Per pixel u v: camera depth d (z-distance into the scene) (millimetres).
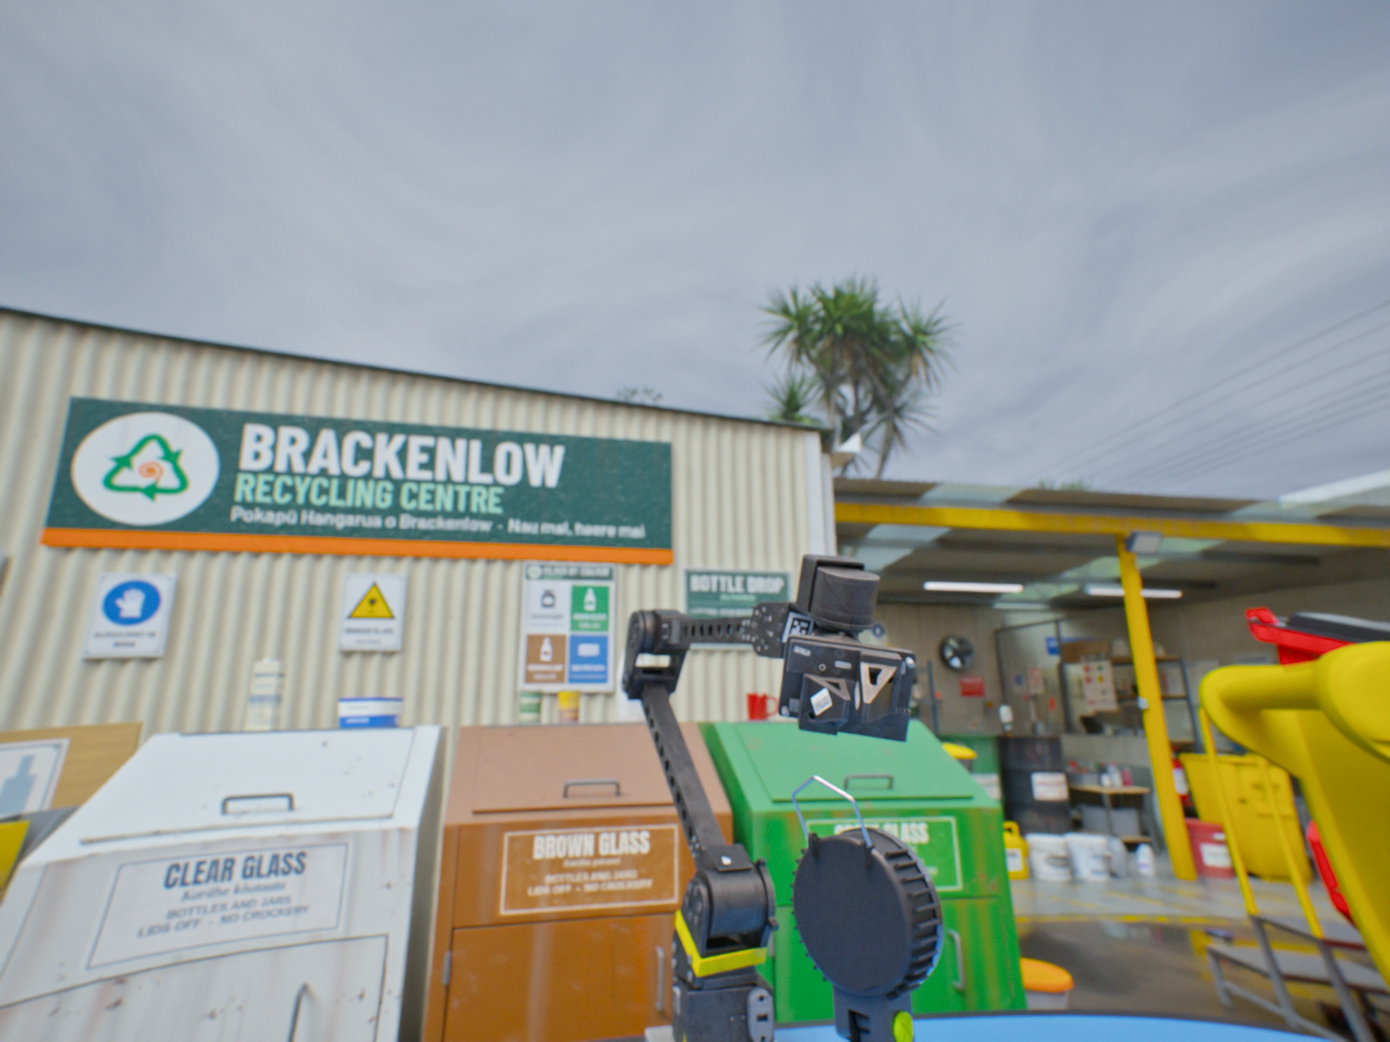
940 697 10005
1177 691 10298
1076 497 6786
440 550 3378
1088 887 5853
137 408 3264
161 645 3077
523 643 3357
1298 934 3458
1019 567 9058
